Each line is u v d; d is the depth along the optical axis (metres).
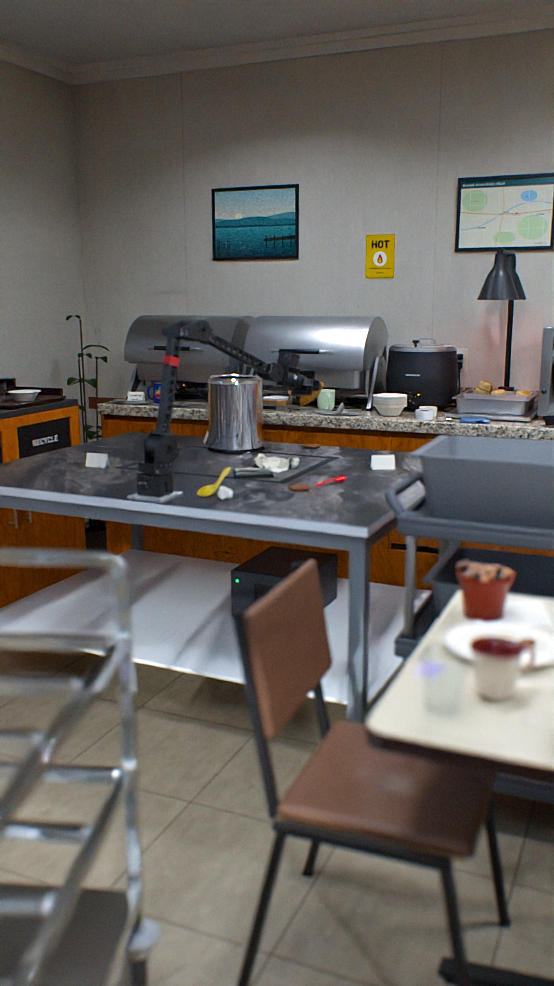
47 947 1.234
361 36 4.096
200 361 4.276
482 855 2.281
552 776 1.288
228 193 4.558
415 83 4.086
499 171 4.019
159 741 2.871
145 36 4.199
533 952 1.944
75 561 1.617
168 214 4.730
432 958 1.927
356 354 3.959
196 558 4.072
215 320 4.330
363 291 4.389
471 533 2.206
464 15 3.898
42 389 4.223
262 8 3.795
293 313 4.561
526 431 3.528
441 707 1.474
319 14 3.878
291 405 3.961
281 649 1.760
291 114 4.349
